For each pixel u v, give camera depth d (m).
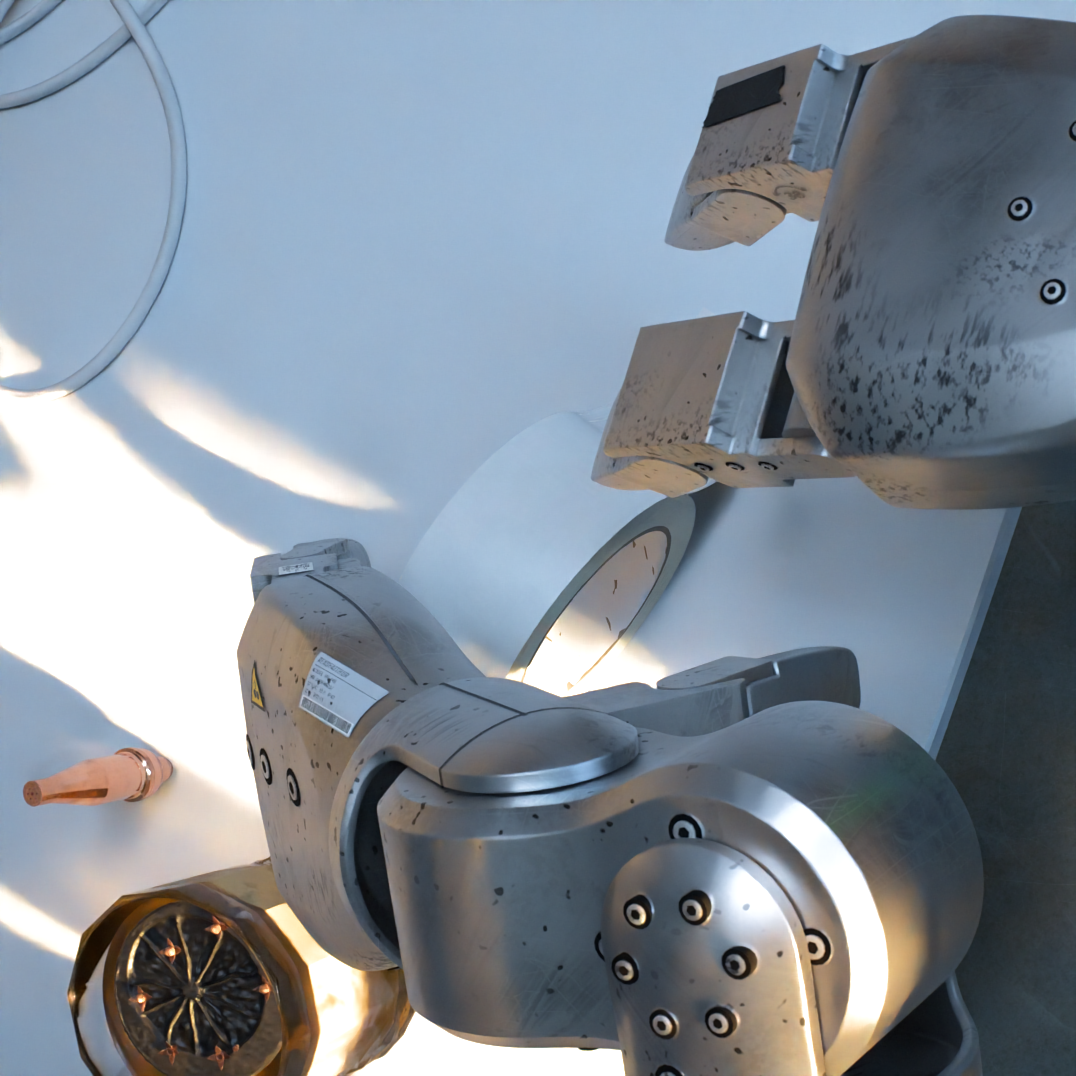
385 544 0.604
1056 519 1.300
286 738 0.380
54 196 0.660
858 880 0.260
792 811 0.264
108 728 0.650
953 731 1.331
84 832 0.655
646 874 0.272
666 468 0.349
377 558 0.605
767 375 0.324
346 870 0.334
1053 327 0.271
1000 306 0.278
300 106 0.617
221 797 0.631
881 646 0.538
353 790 0.333
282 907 0.548
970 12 0.525
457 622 0.495
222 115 0.630
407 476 0.601
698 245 0.395
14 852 0.669
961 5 0.526
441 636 0.378
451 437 0.594
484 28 0.589
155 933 0.547
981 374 0.278
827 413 0.297
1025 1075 1.306
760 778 0.267
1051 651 1.302
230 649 0.629
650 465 0.351
